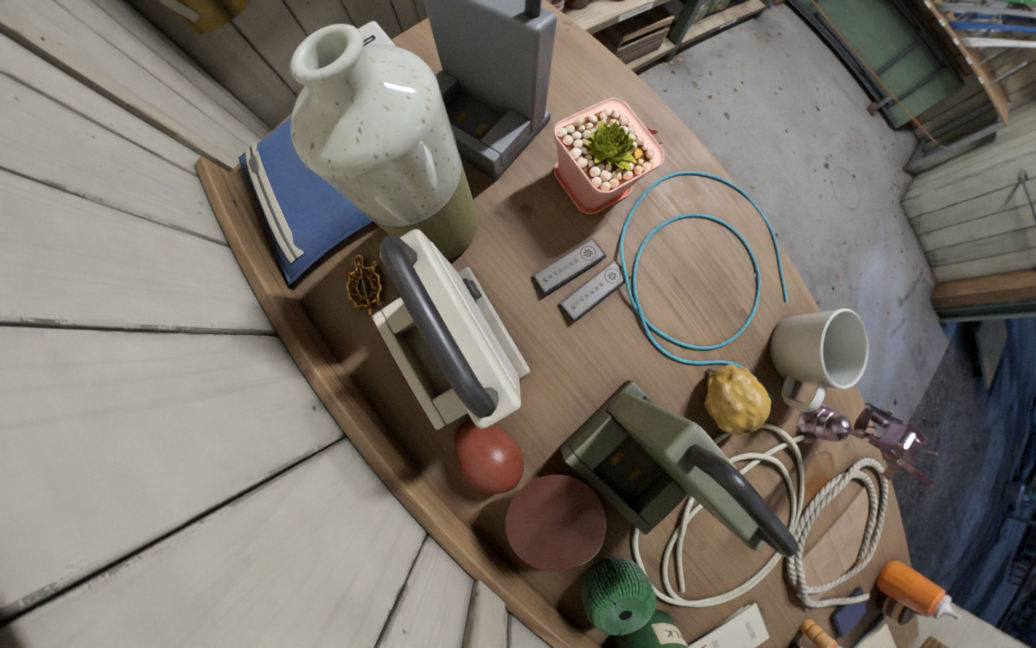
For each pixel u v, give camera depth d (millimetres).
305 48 118
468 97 371
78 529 64
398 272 162
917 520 1234
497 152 340
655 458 294
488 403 168
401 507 316
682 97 1309
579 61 393
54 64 102
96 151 162
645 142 316
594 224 386
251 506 169
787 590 368
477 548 341
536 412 379
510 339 363
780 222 1290
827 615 364
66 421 83
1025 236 576
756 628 357
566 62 393
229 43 540
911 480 1246
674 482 327
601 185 305
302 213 350
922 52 813
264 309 323
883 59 1064
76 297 115
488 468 317
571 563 269
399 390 380
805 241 1287
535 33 218
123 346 140
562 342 381
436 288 208
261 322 311
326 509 227
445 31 270
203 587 104
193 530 122
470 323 208
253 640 105
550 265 379
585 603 325
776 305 382
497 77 300
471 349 207
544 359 381
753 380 329
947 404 1259
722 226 386
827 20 1106
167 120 291
